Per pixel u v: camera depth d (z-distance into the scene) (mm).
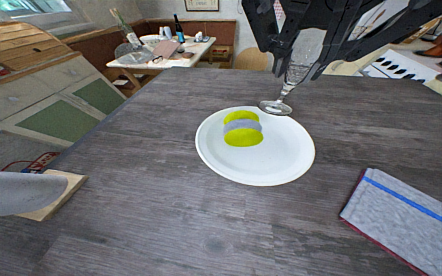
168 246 212
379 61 849
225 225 230
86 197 265
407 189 252
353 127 385
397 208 231
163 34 1358
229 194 265
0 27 652
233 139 271
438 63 644
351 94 503
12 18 775
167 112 447
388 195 245
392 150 329
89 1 1096
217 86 562
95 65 1174
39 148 978
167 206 252
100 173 300
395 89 522
